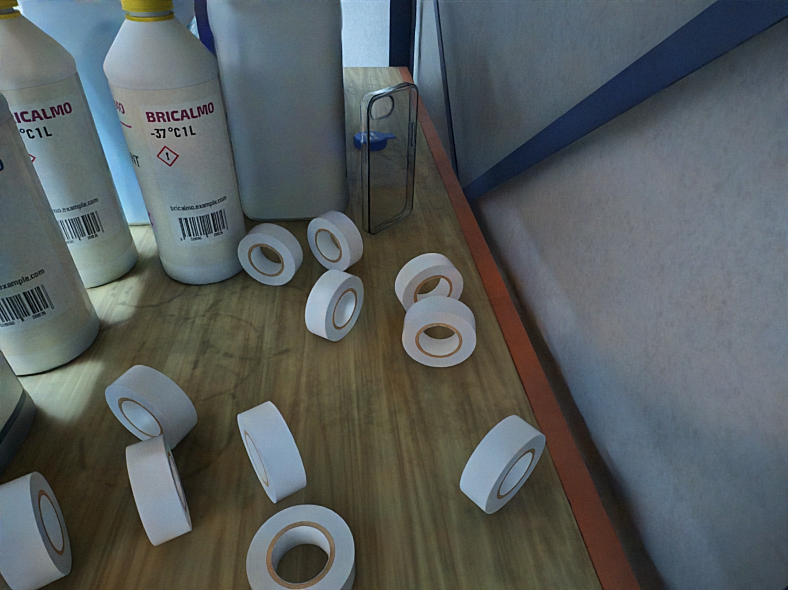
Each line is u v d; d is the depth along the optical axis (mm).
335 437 358
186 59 387
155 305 467
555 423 373
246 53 483
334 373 406
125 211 564
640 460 319
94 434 355
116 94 393
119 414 343
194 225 453
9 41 371
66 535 295
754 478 229
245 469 337
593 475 383
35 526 251
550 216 443
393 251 549
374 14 1651
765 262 218
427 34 1005
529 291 502
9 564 245
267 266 497
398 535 304
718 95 241
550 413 380
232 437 356
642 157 304
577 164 388
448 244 563
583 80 373
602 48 345
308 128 533
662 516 299
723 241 242
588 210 374
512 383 403
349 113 895
